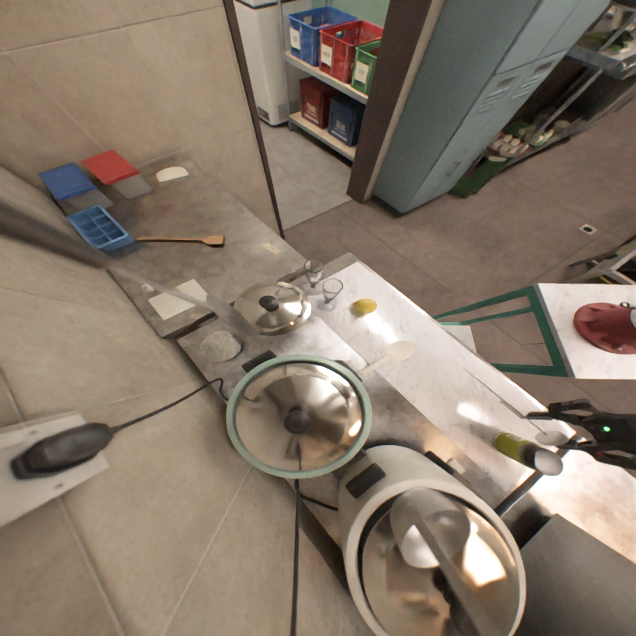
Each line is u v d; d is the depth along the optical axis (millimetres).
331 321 597
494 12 752
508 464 480
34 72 500
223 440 431
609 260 1252
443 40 885
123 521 210
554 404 374
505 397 531
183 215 694
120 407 305
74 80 538
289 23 1444
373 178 1608
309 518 456
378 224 1750
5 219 68
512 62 843
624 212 1830
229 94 723
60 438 176
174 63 599
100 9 474
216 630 202
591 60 1150
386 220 1767
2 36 445
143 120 669
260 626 232
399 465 375
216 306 268
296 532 315
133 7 493
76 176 628
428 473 351
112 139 670
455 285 1555
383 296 627
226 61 650
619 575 328
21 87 508
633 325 485
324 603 320
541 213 1815
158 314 570
